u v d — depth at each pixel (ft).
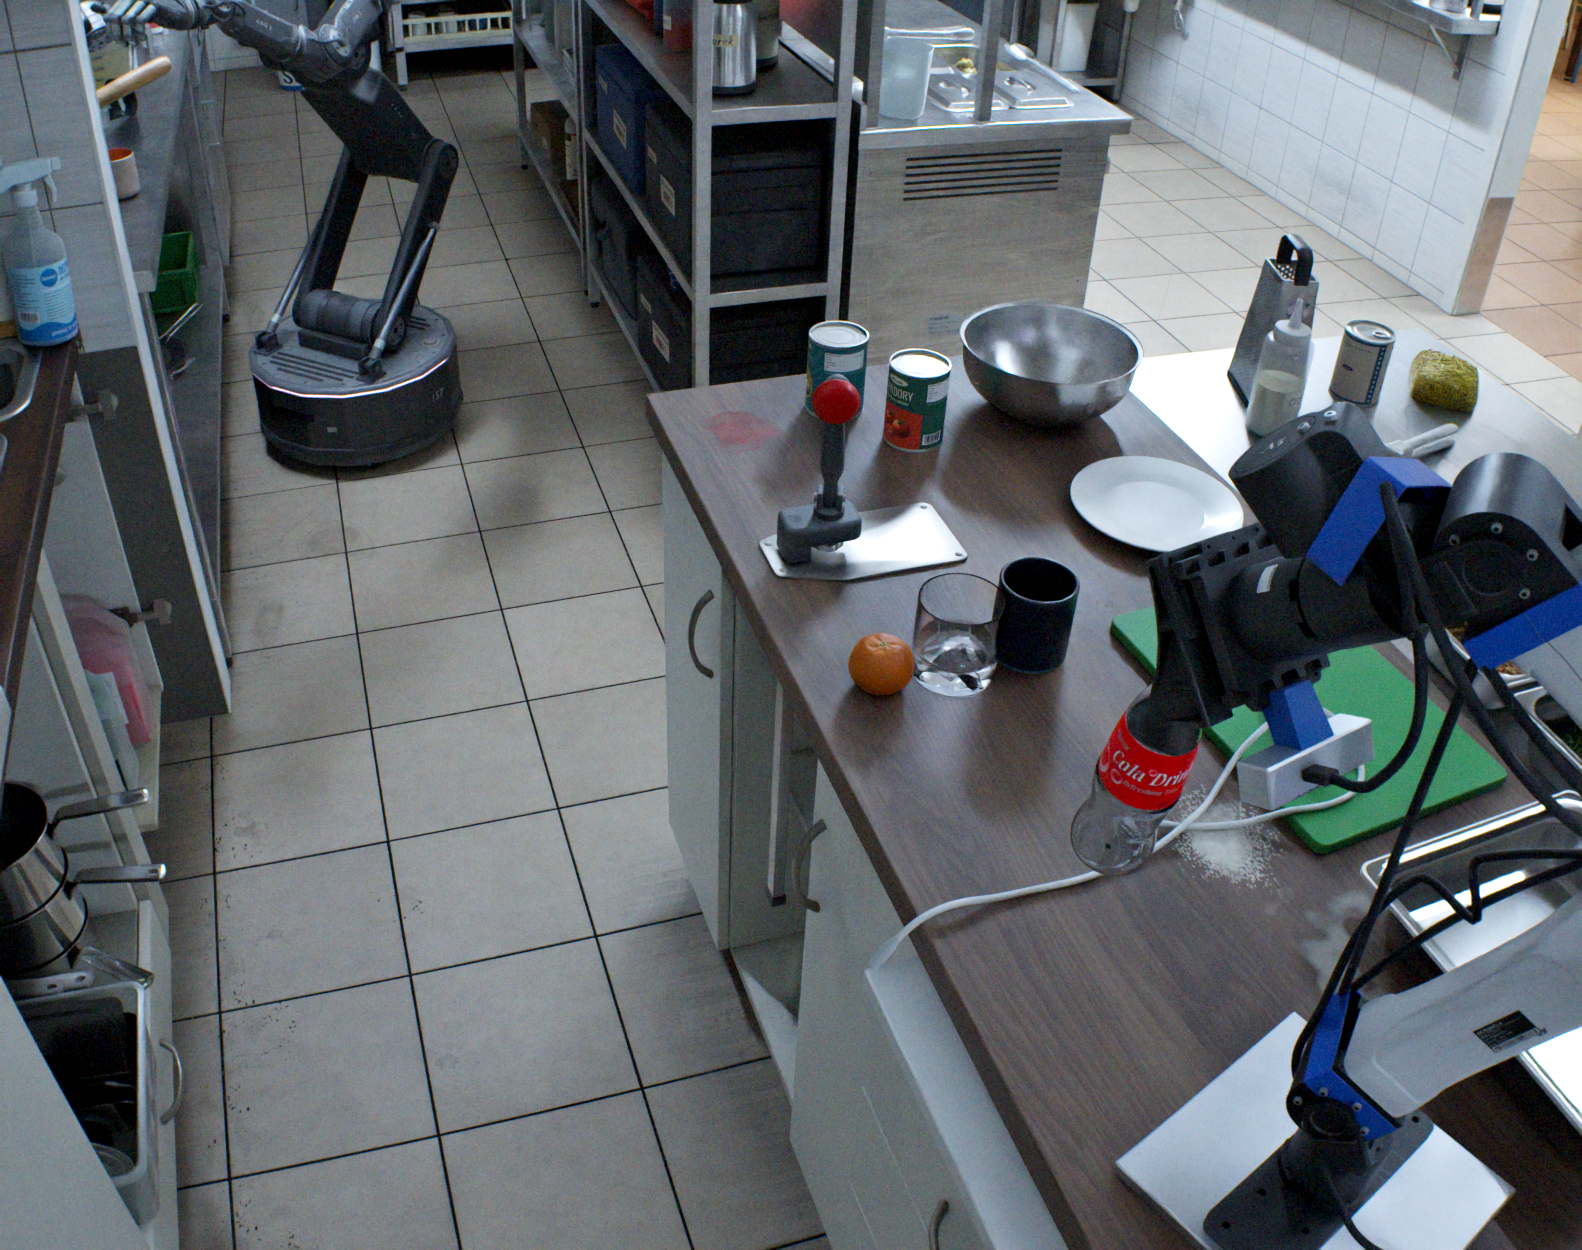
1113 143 18.434
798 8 10.159
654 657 9.382
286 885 7.647
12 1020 4.008
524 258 14.596
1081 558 5.178
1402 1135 3.145
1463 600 2.064
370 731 8.698
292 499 10.776
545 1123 6.524
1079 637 4.796
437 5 19.998
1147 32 18.969
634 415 11.974
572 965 7.303
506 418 11.873
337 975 7.168
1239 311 14.218
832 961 4.921
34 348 6.715
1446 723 2.247
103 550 7.731
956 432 5.892
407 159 10.709
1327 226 16.185
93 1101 5.275
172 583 8.089
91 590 7.851
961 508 5.421
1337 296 14.685
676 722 6.961
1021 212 10.095
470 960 7.296
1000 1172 3.323
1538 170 18.927
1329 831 4.014
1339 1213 2.857
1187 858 3.977
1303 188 16.471
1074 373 6.215
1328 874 3.932
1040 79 10.489
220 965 7.169
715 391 6.106
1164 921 3.784
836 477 4.937
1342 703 4.486
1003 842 4.013
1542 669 2.103
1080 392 5.632
